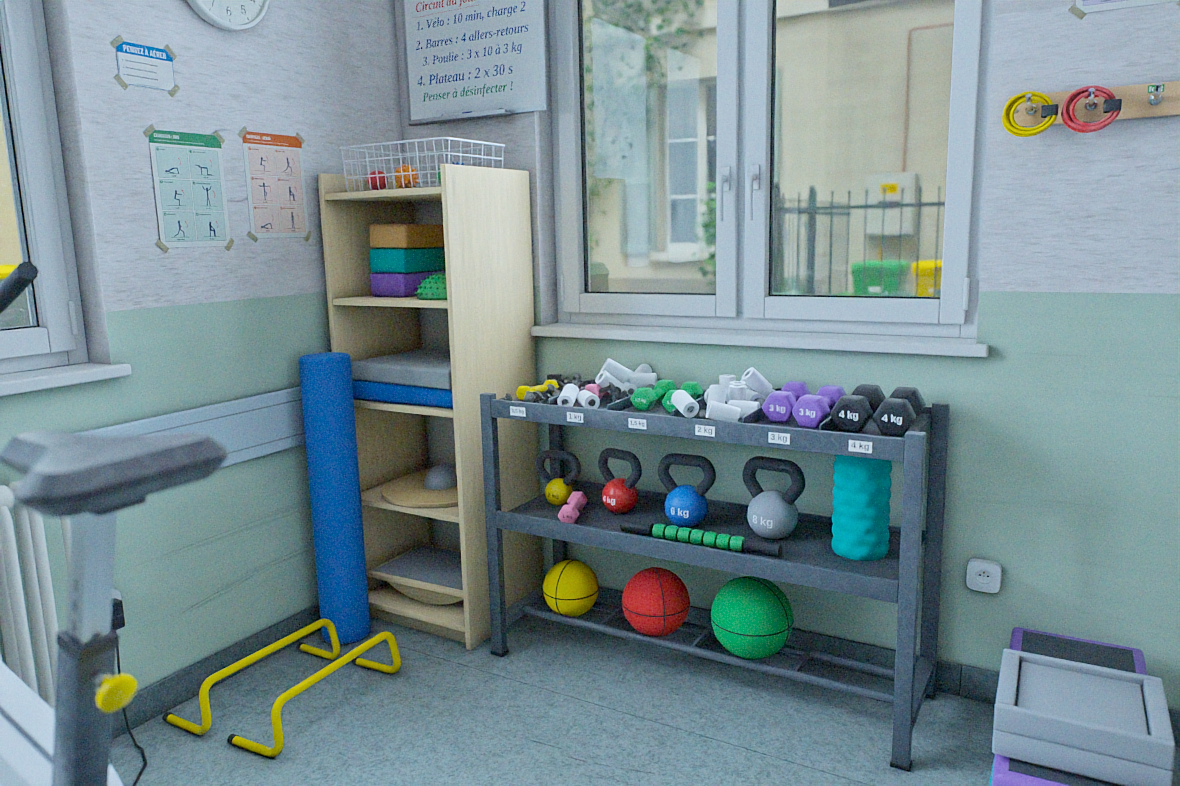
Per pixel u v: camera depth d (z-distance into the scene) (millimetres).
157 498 2241
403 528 3003
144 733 2194
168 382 2245
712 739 2111
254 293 2458
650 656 2530
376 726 2201
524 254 2693
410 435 3001
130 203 2125
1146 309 1932
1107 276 1960
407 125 2914
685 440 2576
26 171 1982
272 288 2510
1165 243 1894
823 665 2455
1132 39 1864
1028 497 2121
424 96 2842
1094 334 1991
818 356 2329
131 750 2122
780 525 2191
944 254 2194
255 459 2500
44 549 1891
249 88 2397
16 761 1186
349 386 2558
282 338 2554
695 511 2301
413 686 2392
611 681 2394
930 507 2188
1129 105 1870
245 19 2341
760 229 2427
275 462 2563
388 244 2630
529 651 2578
